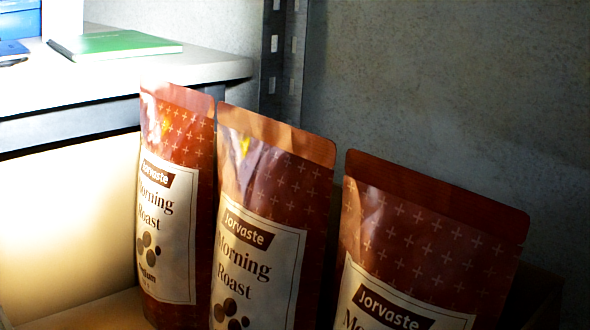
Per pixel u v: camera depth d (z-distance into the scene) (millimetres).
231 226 332
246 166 328
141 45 670
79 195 427
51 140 550
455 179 498
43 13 761
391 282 250
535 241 441
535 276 262
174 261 400
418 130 521
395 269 249
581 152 392
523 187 443
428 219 243
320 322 402
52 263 422
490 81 449
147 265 415
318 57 605
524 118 430
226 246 337
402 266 246
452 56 474
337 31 575
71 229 429
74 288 446
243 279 324
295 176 301
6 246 385
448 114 491
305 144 295
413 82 514
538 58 407
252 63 671
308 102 632
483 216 222
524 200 444
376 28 534
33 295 414
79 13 783
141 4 903
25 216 393
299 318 322
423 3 484
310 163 295
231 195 334
